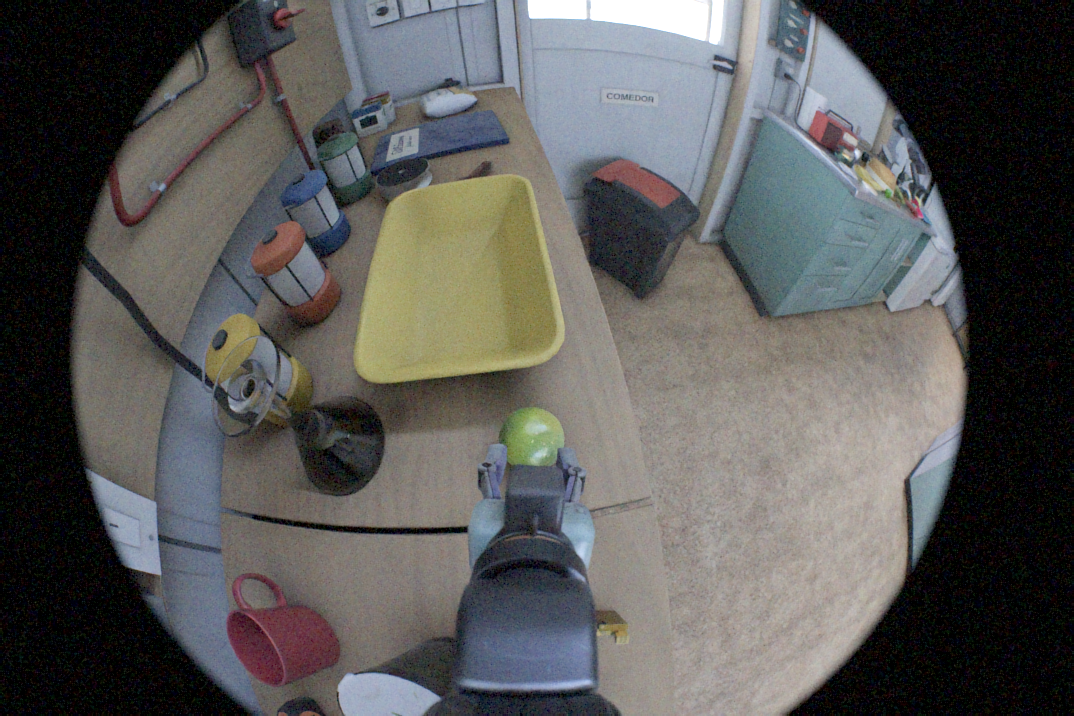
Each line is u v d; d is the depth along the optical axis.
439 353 0.358
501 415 0.323
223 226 0.326
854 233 0.759
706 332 1.359
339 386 0.349
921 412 0.920
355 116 0.658
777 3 0.357
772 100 0.848
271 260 0.291
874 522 0.746
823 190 0.741
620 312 1.435
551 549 0.105
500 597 0.079
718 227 1.601
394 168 0.523
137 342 0.172
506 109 0.711
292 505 0.280
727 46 0.704
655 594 0.226
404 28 0.647
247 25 0.165
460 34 0.715
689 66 0.851
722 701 0.528
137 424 0.159
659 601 0.222
